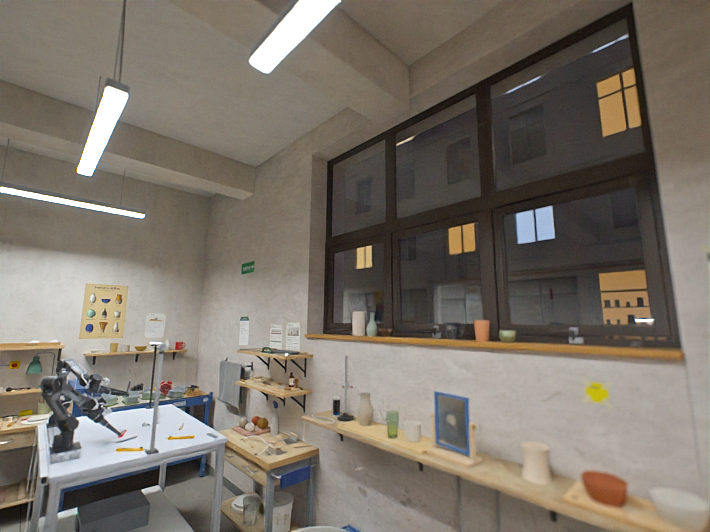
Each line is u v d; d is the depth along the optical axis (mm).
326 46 1799
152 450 2017
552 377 1491
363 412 2015
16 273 3395
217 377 3961
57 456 1864
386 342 2191
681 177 1263
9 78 2484
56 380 1884
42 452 2015
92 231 3855
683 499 1096
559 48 1813
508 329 1828
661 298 1401
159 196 4374
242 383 2946
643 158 1492
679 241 1247
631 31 1578
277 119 2963
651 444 1238
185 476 3747
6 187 2818
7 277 3349
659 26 1363
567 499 1191
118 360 3886
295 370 2870
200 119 2971
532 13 1746
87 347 3710
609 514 1104
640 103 1527
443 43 2139
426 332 2243
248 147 3441
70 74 2439
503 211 1923
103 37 2119
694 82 1268
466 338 1981
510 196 1890
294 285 3029
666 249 1398
